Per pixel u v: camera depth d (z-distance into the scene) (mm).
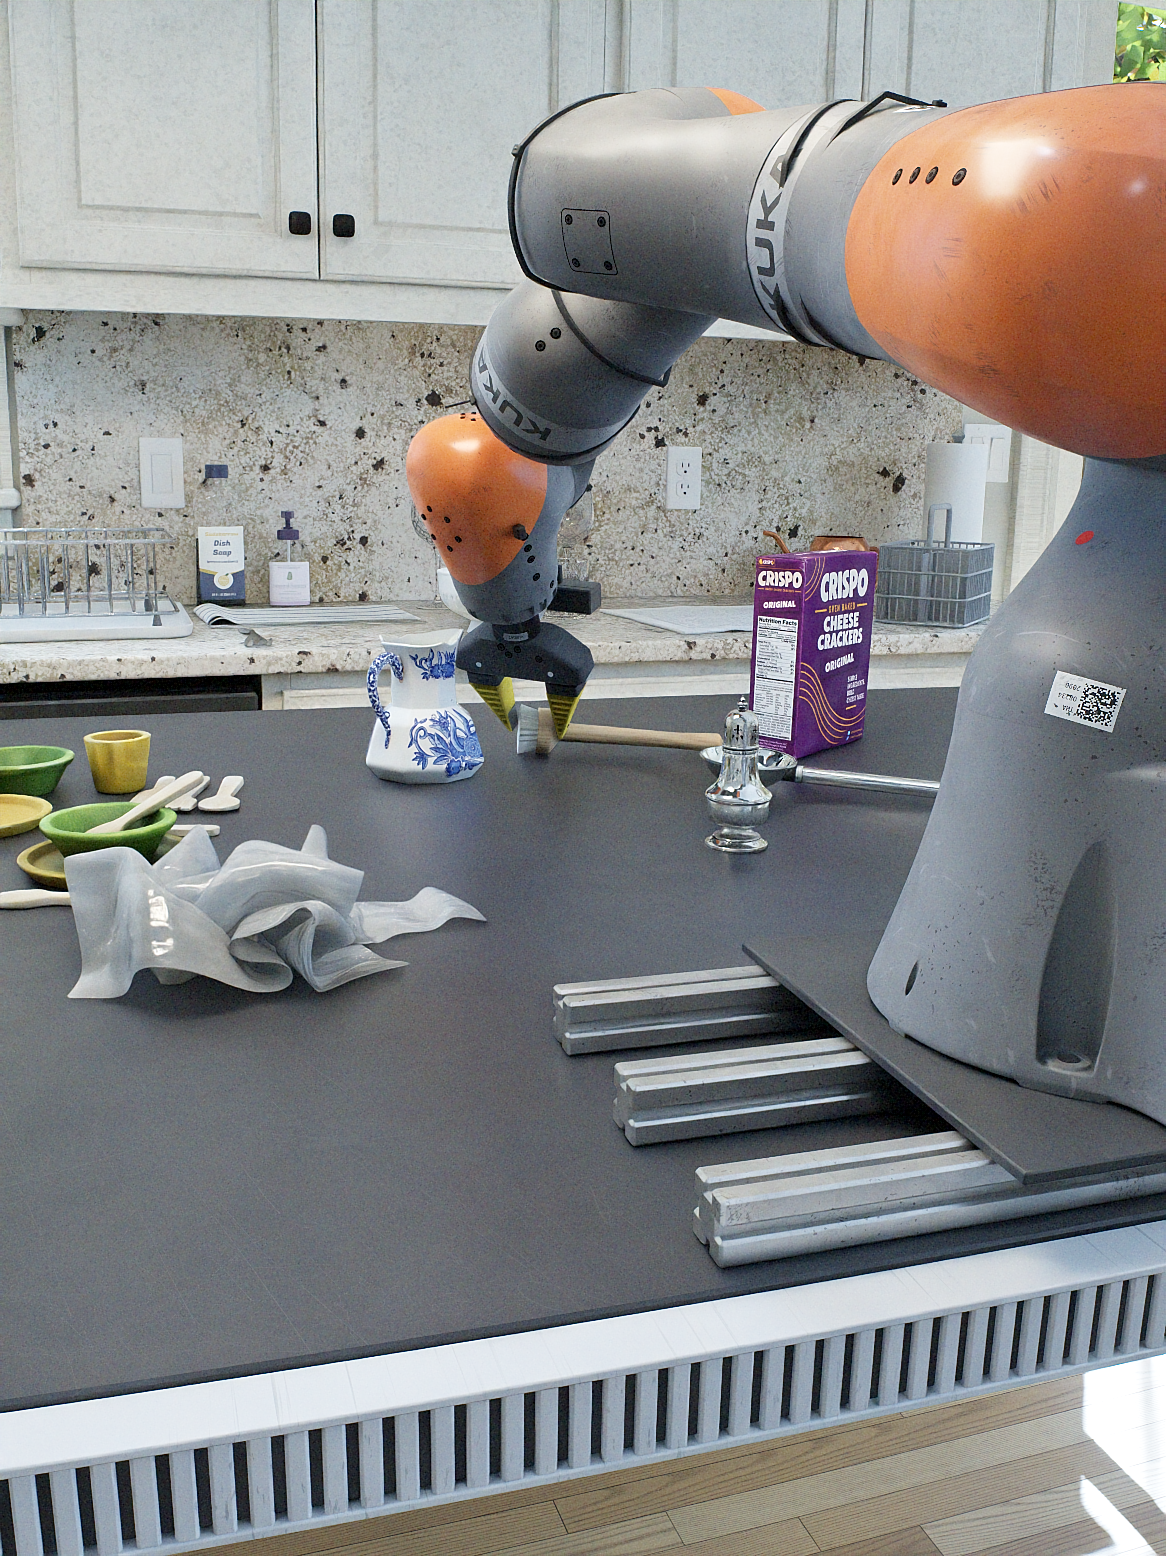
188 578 2379
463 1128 665
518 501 1250
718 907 1000
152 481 2326
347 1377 486
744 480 2669
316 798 1292
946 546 2370
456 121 2051
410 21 1999
